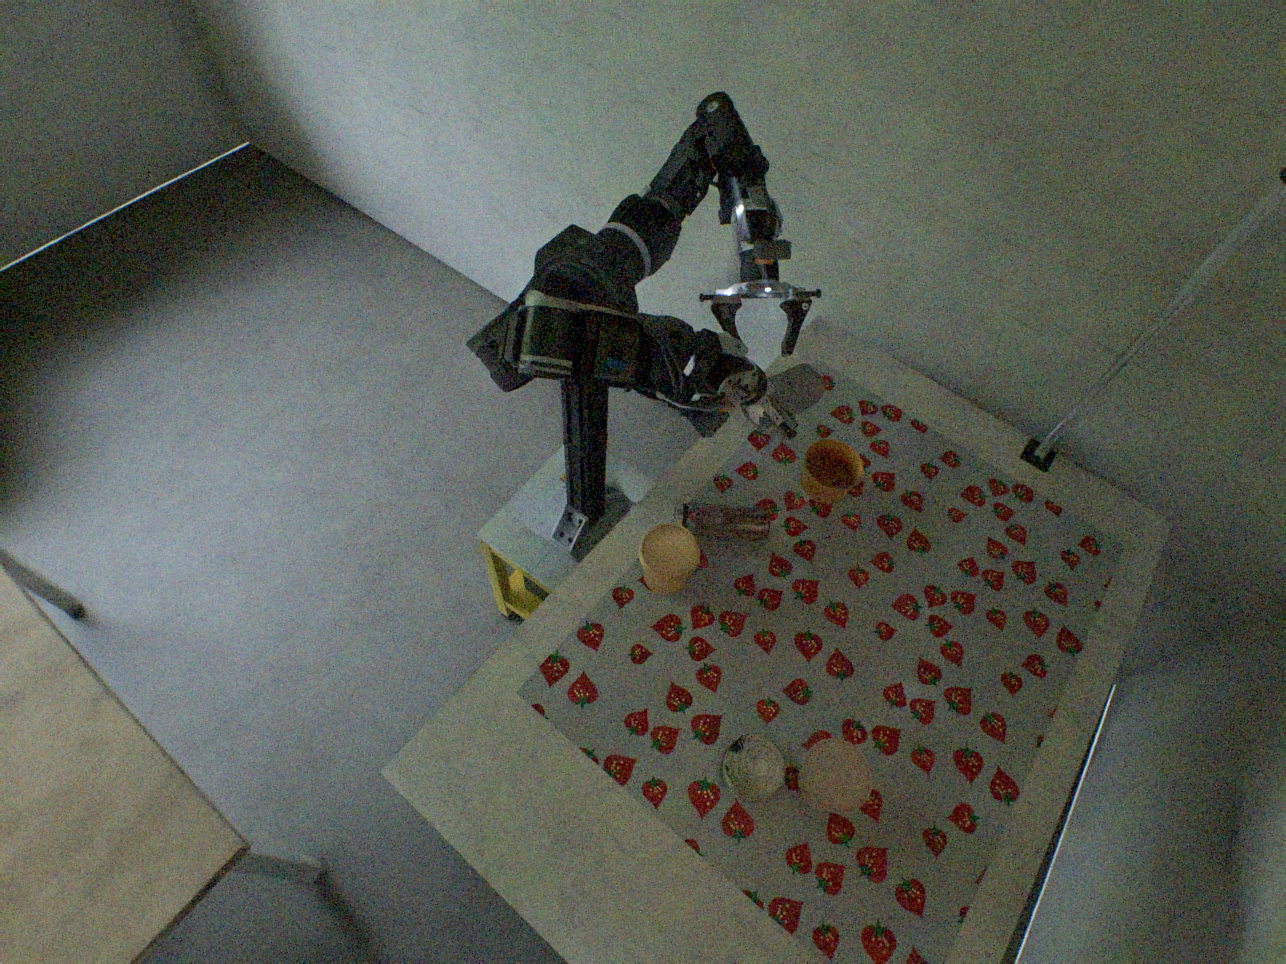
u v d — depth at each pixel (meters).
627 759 1.058
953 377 1.624
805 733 1.096
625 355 0.754
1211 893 1.160
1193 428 1.344
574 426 1.279
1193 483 1.418
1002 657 1.187
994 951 0.947
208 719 1.753
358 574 2.000
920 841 1.019
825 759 0.996
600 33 1.592
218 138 2.993
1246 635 1.519
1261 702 1.340
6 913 0.990
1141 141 1.091
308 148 2.811
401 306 2.598
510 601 1.843
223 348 2.432
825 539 1.293
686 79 1.536
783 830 1.016
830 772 0.987
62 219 2.666
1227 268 1.130
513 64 1.822
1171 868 1.295
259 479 2.150
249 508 2.092
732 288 0.999
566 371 0.743
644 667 1.138
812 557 1.270
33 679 1.182
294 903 1.550
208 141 2.965
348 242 2.778
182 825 1.078
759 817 1.024
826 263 1.636
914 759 1.084
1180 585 1.602
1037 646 1.202
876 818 1.033
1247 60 0.941
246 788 1.673
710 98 1.073
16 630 1.226
